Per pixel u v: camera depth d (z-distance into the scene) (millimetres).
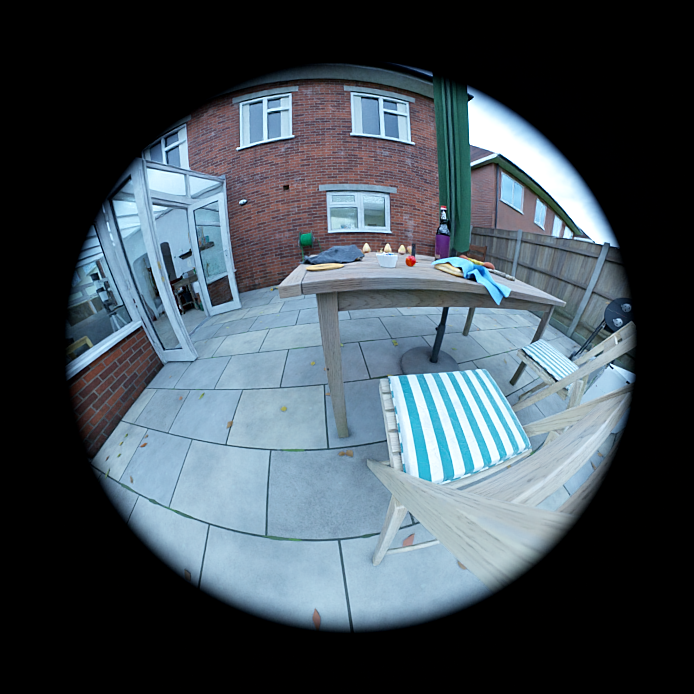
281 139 1570
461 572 179
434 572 207
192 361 1305
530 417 657
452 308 2165
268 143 1575
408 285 361
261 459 649
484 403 343
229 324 1986
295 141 1674
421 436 305
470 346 1383
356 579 224
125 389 655
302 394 1030
